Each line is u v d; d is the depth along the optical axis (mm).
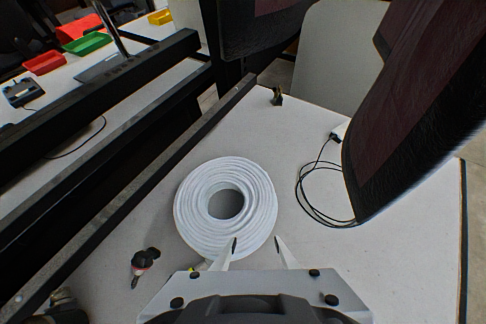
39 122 282
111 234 311
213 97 1734
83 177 371
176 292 89
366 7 670
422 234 294
